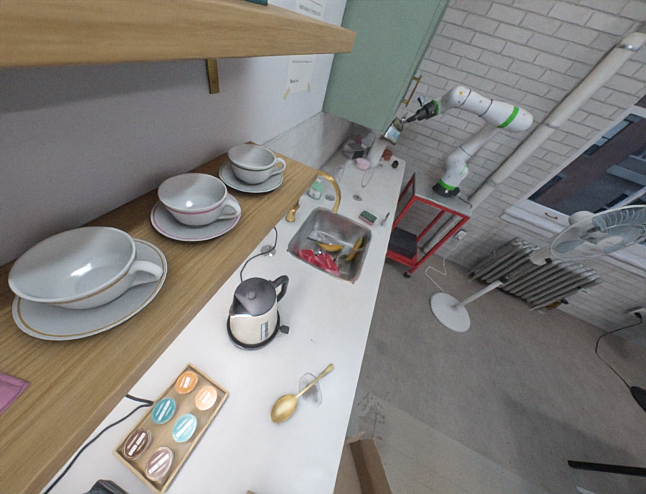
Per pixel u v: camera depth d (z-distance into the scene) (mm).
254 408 593
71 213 310
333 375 689
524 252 1965
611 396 1849
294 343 729
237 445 538
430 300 2108
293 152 958
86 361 224
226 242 365
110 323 235
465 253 2465
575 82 1391
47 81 237
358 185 1542
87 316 242
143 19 107
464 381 1663
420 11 749
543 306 2228
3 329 226
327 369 687
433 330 1906
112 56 102
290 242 1031
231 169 490
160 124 371
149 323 259
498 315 2185
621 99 1361
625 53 1186
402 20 779
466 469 1308
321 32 274
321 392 651
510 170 1718
